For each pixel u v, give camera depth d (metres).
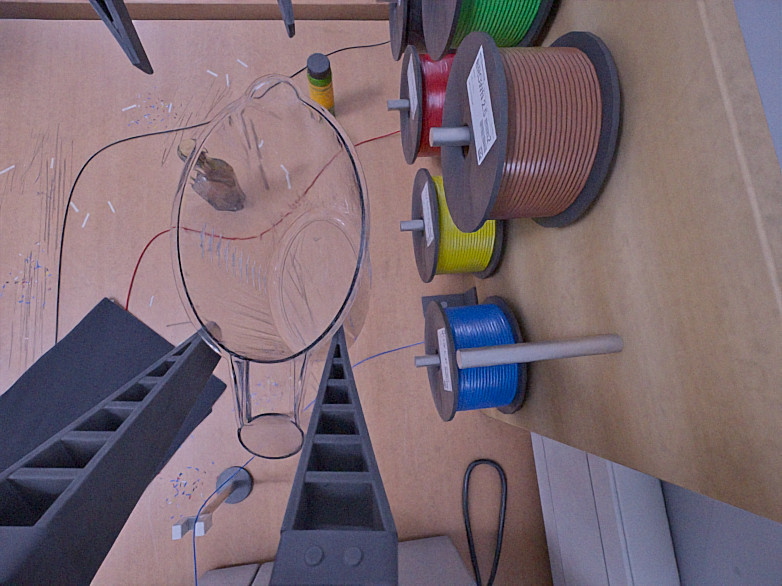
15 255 0.506
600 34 0.240
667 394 0.211
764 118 0.167
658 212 0.207
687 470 0.202
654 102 0.204
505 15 0.283
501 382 0.367
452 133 0.257
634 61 0.215
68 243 0.516
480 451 0.521
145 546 0.464
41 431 0.471
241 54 0.588
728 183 0.169
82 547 0.107
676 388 0.205
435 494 0.506
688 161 0.187
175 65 0.575
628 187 0.227
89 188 0.531
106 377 0.489
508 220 0.394
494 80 0.212
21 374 0.483
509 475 0.519
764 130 0.166
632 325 0.233
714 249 0.178
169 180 0.544
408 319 0.543
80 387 0.484
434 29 0.322
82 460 0.126
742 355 0.169
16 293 0.498
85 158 0.537
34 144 0.534
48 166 0.531
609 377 0.258
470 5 0.274
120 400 0.141
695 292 0.189
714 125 0.173
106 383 0.487
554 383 0.329
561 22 0.279
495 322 0.379
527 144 0.223
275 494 0.487
